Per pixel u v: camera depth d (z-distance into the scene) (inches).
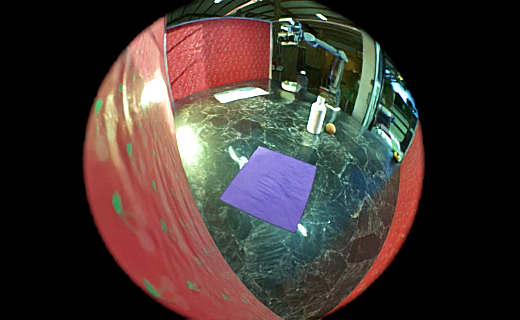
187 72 39.29
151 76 8.78
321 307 4.60
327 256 10.67
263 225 14.39
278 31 84.12
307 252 11.58
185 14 77.55
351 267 8.28
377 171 19.05
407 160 14.37
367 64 31.37
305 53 121.90
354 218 13.53
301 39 17.77
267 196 17.00
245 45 42.51
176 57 31.26
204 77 45.36
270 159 21.35
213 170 19.91
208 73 45.01
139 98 5.20
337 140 25.38
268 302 7.12
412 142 12.18
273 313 5.32
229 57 44.10
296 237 13.10
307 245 12.22
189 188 17.13
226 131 26.64
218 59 42.40
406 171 13.26
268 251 12.14
